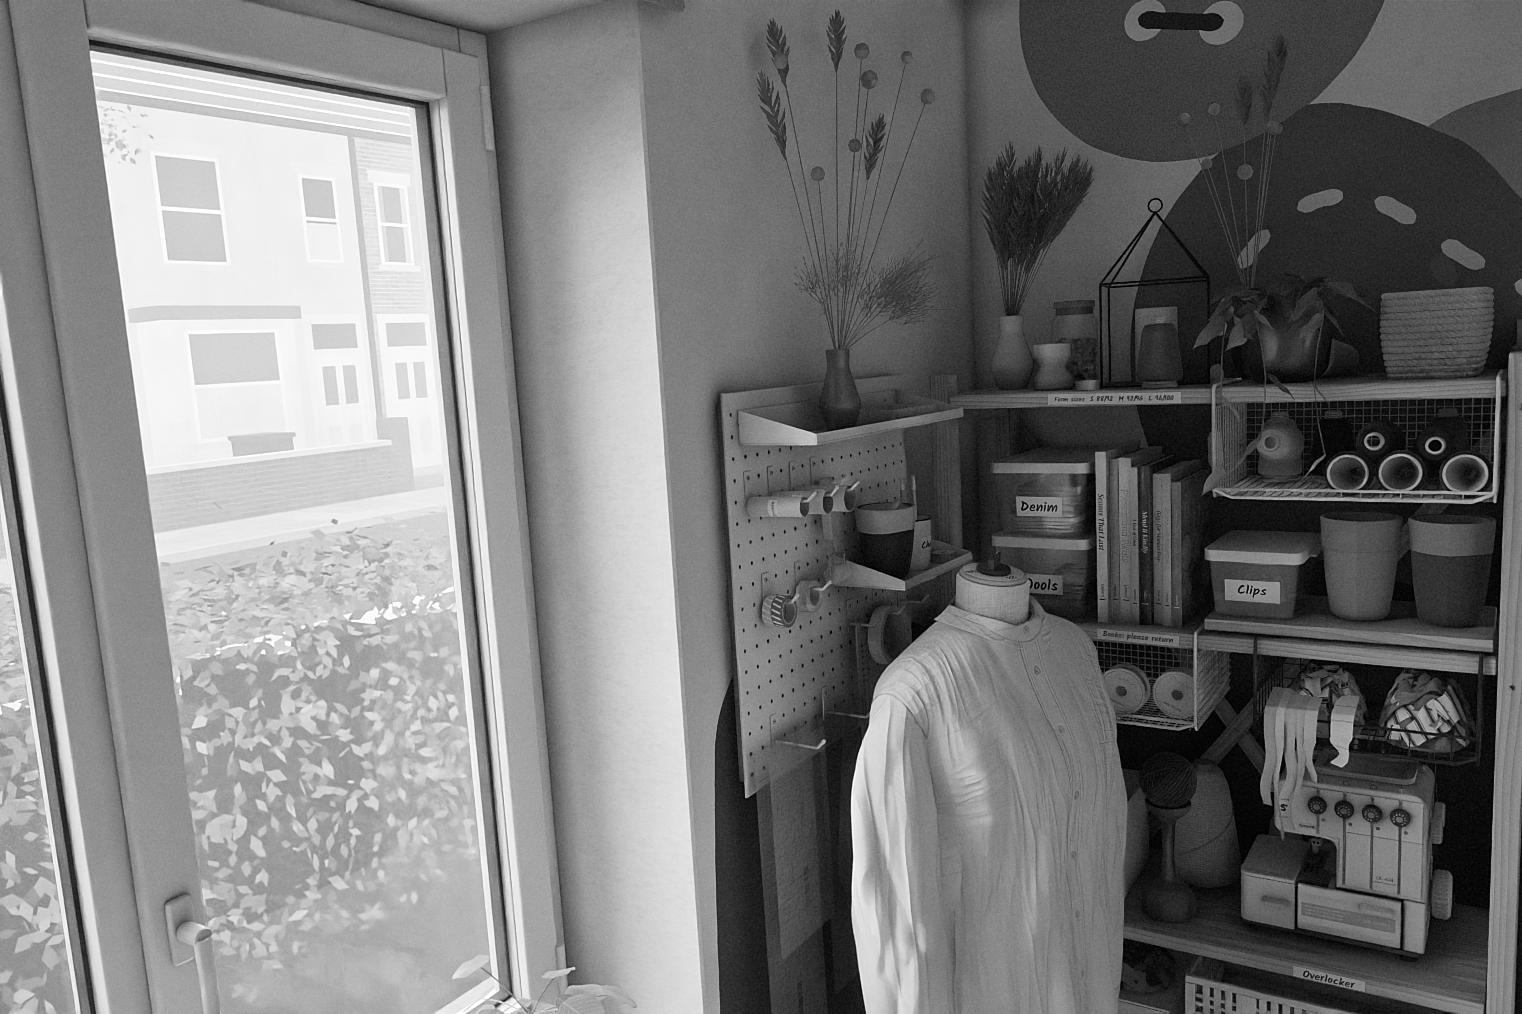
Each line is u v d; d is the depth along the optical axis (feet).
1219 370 6.815
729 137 5.222
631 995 5.516
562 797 5.570
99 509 3.699
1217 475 5.631
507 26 5.004
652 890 5.337
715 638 5.249
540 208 5.087
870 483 6.289
